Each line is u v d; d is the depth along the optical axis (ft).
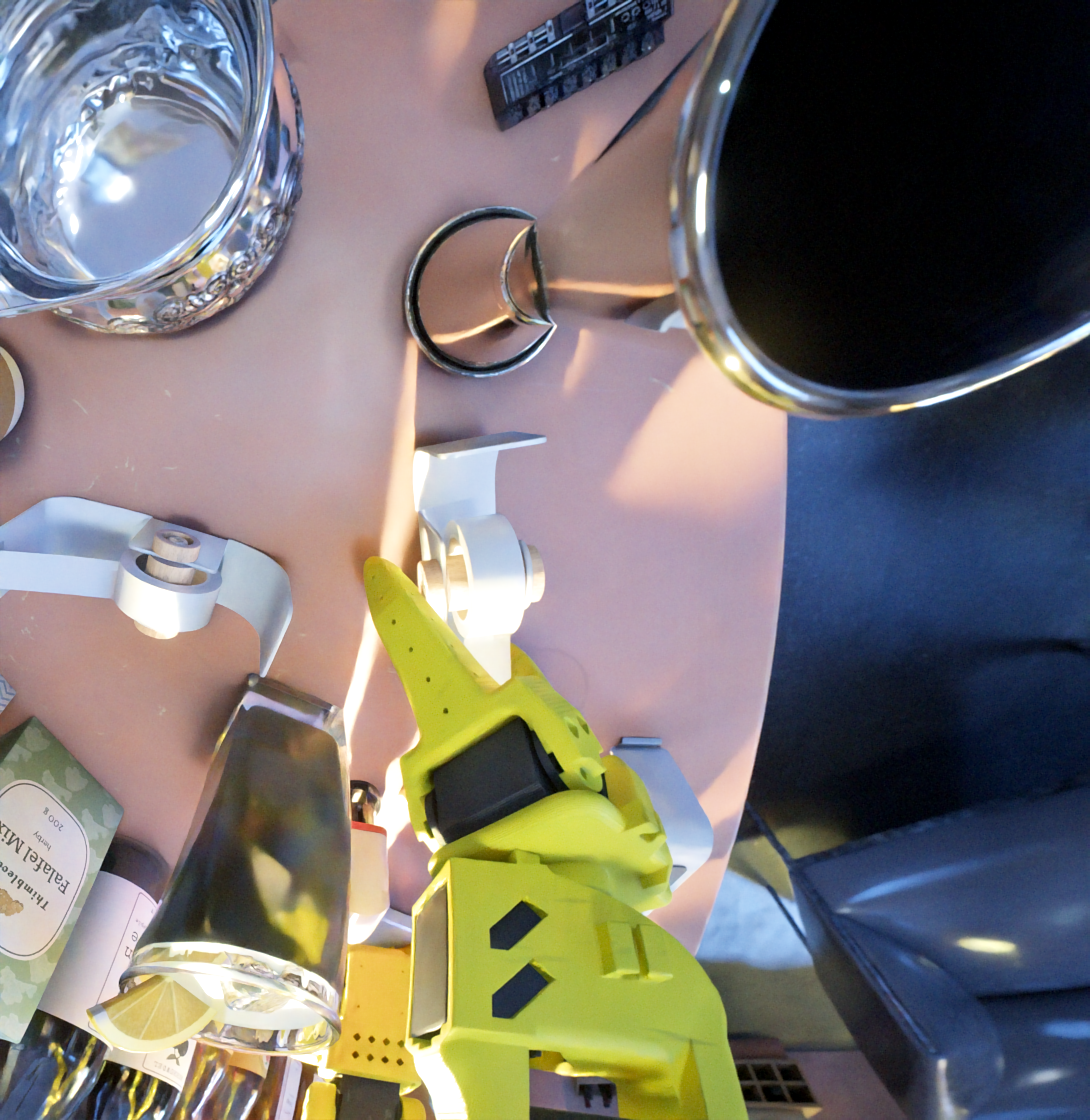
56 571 0.529
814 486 1.213
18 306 0.273
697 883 0.490
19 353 0.493
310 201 0.280
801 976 2.757
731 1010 3.534
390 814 0.728
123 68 0.230
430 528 0.384
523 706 0.264
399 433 0.392
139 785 0.946
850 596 1.327
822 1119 2.726
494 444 0.266
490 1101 0.187
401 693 0.587
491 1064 0.199
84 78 0.239
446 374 0.331
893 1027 1.020
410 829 0.728
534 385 0.296
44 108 0.259
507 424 0.331
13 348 0.490
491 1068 0.198
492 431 0.343
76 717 0.891
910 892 1.122
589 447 0.300
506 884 0.252
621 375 0.249
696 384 0.219
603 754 0.476
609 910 0.209
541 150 0.181
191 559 0.485
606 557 0.350
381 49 0.180
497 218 0.210
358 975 0.759
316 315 0.351
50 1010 0.794
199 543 0.486
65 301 0.262
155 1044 0.468
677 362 0.218
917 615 1.143
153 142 0.277
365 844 0.627
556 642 0.435
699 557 0.292
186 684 0.742
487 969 0.227
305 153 0.253
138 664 0.755
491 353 0.270
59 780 0.917
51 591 0.549
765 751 2.055
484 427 0.344
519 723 0.278
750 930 2.854
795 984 2.846
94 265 0.378
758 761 2.119
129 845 1.098
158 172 0.296
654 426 0.257
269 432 0.454
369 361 0.359
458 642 0.341
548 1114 0.182
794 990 2.889
